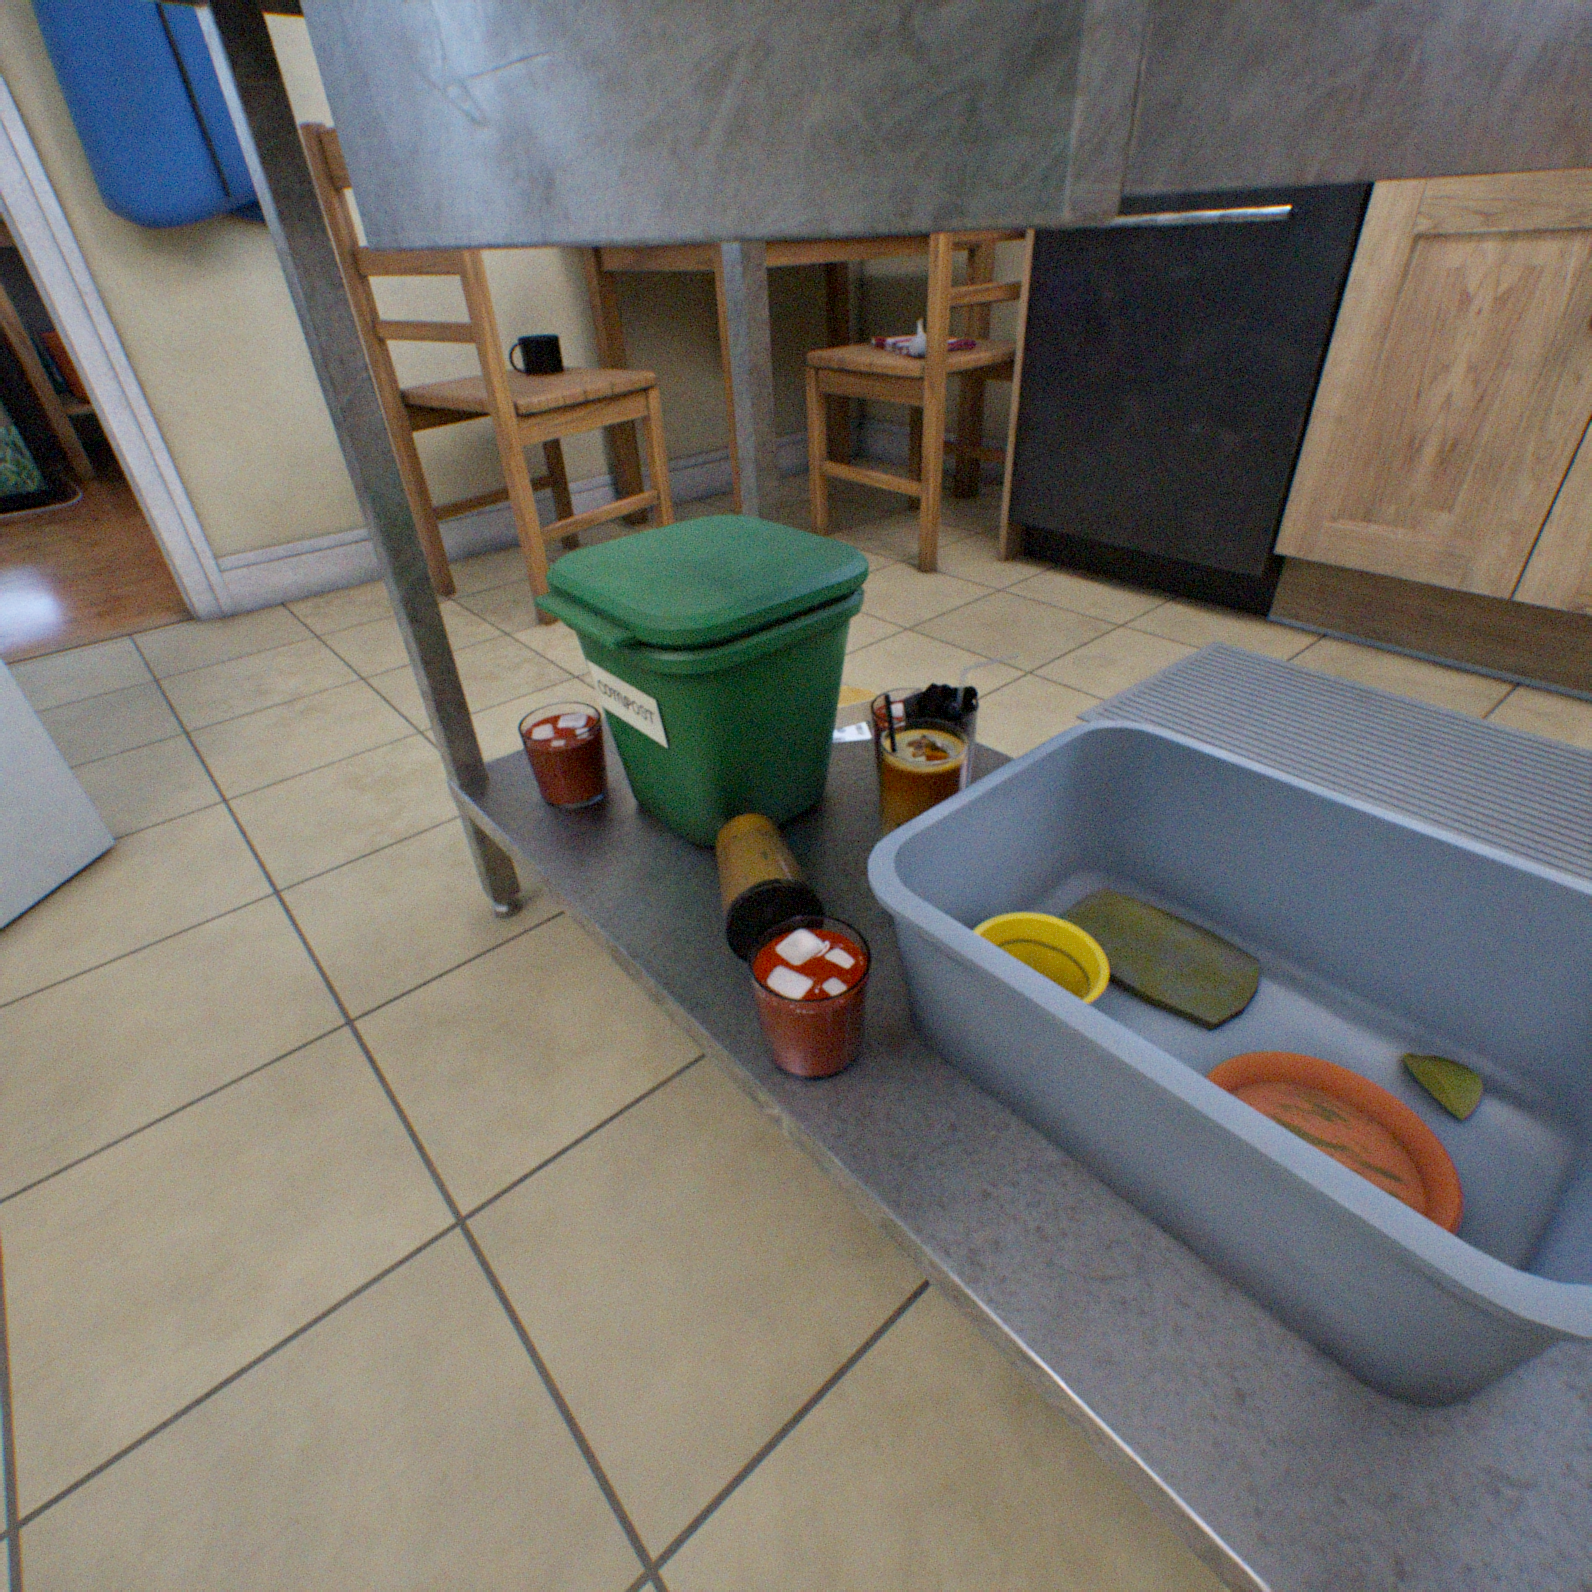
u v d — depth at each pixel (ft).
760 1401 2.040
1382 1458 1.368
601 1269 2.315
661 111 0.900
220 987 3.278
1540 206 3.922
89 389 5.721
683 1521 1.862
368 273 5.588
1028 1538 1.813
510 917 3.536
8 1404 2.125
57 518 9.392
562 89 1.009
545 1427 2.018
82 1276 2.376
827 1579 1.773
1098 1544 1.801
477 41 1.100
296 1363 2.162
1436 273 4.268
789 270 8.699
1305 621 5.538
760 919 2.238
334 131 5.167
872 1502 1.873
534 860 2.769
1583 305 3.937
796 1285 2.256
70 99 4.983
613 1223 2.420
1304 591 5.473
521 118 1.093
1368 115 0.856
